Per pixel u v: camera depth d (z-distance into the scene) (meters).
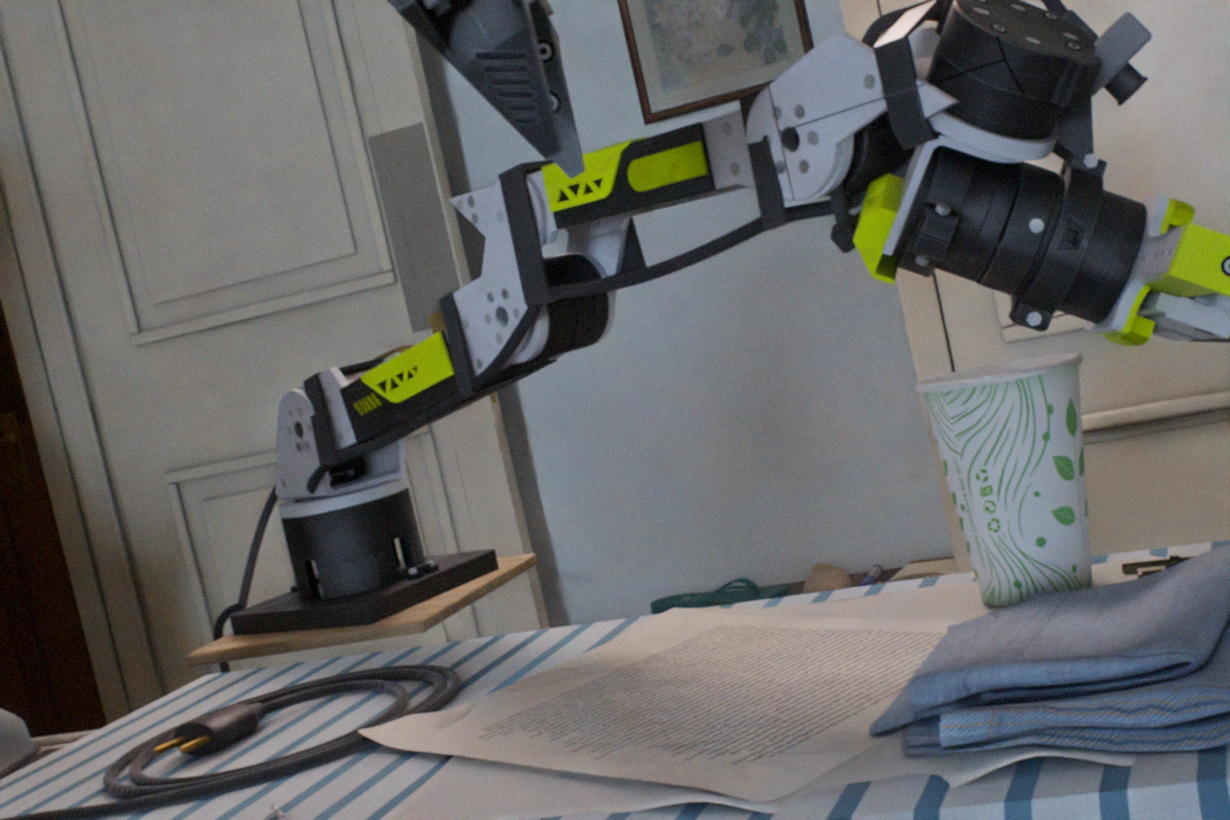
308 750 0.762
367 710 0.842
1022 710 0.534
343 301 2.749
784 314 2.622
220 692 0.981
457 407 1.044
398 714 0.809
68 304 3.016
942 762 0.559
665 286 2.690
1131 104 1.792
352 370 1.113
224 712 0.839
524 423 2.826
